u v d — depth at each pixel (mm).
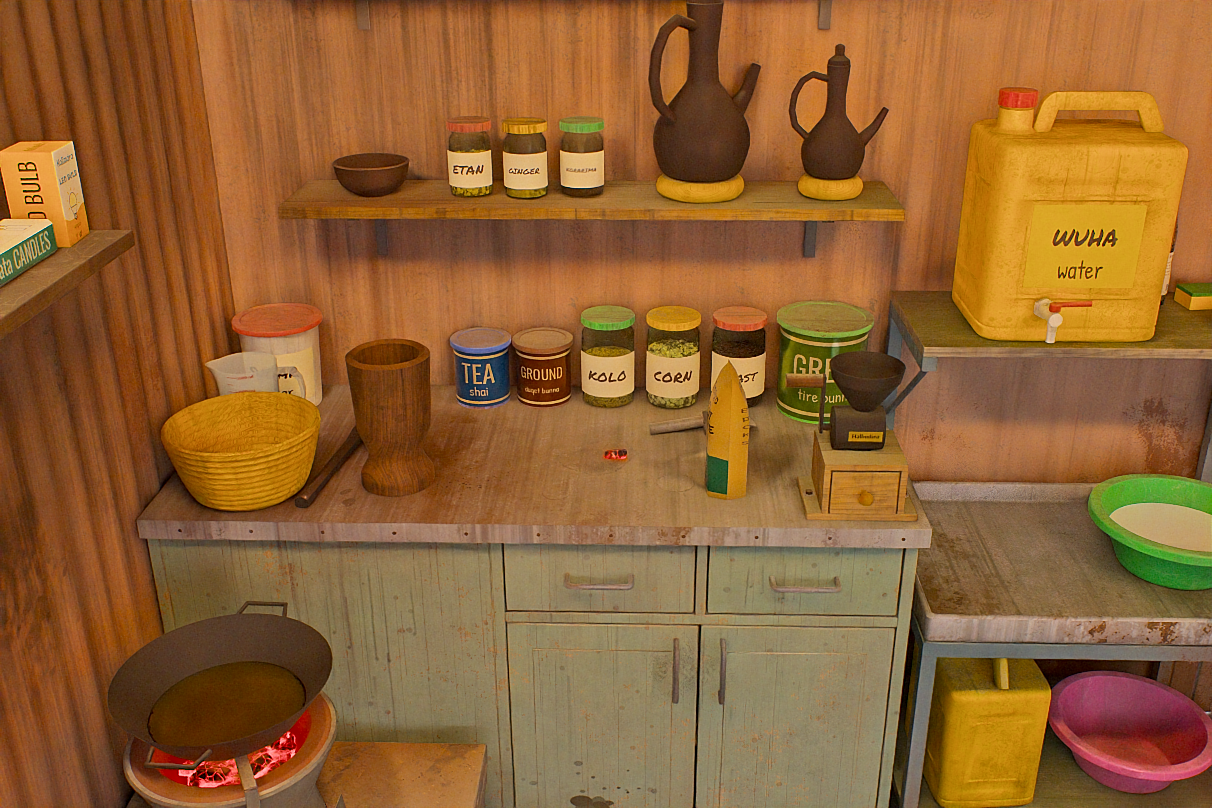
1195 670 2496
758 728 1948
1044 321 1911
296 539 1808
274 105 2088
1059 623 1875
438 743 1903
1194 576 1975
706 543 1788
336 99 2076
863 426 1764
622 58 2034
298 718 1509
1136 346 1909
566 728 1960
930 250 2152
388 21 2027
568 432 2084
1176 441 2289
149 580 1870
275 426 1955
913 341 1987
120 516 1779
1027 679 2089
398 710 1959
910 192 2117
